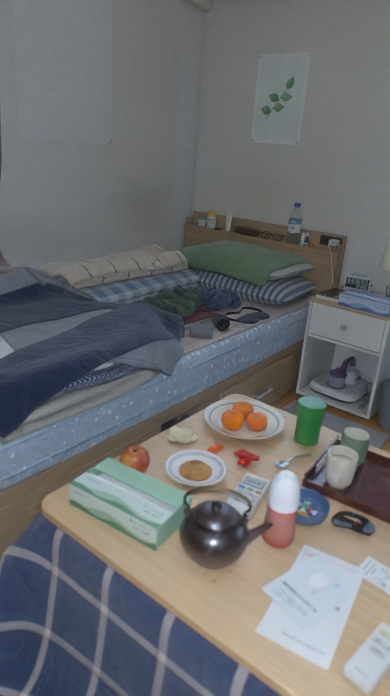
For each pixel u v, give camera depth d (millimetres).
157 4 2511
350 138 2462
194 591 896
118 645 975
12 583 1086
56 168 2325
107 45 2354
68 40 2196
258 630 831
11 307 1640
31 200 2271
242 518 942
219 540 906
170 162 2888
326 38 2416
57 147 2299
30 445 1326
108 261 2109
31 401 1187
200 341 1922
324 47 2432
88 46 2279
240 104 2775
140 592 921
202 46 2830
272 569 955
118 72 2443
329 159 2550
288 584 922
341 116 2463
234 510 957
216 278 2515
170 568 940
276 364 2307
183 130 2898
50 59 2156
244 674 795
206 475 1192
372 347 2209
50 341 1410
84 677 1039
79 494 1058
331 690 748
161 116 2737
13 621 1083
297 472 1250
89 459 1523
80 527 1022
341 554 1003
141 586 910
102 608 988
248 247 2571
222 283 2490
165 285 2257
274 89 2634
